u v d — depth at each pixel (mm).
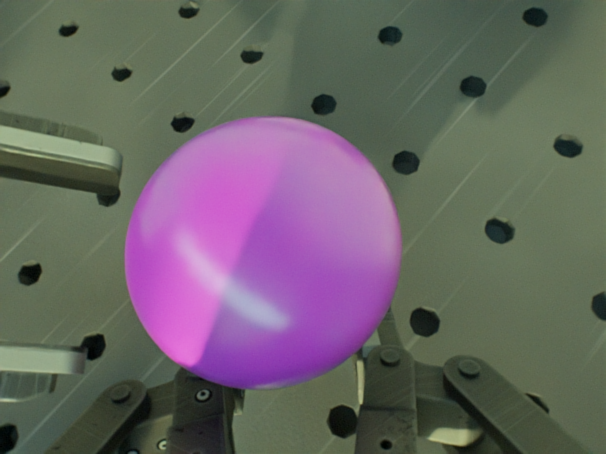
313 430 181
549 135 208
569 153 216
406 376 112
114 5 266
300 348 86
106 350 202
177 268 91
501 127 212
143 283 94
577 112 210
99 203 227
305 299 86
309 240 89
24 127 128
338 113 225
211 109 235
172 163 102
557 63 219
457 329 187
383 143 217
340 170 95
